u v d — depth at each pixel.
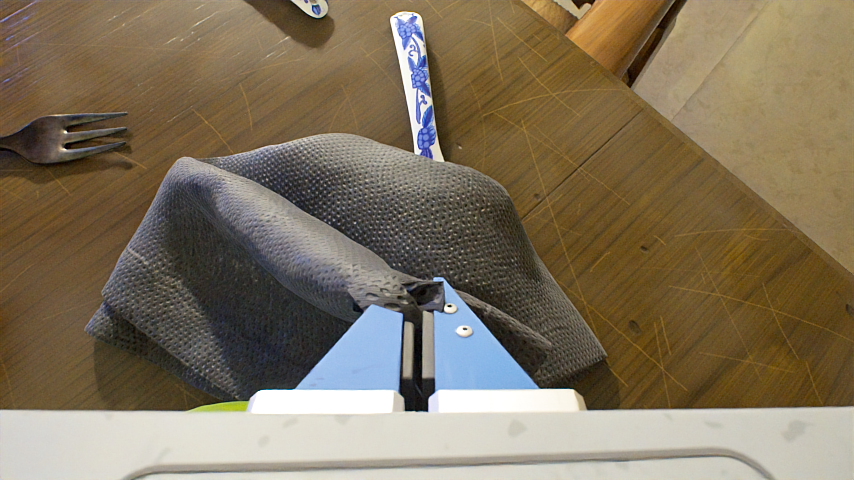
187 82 0.207
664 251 0.191
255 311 0.165
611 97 0.214
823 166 0.704
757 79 0.699
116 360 0.168
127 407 0.163
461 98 0.210
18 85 0.203
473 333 0.087
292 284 0.116
